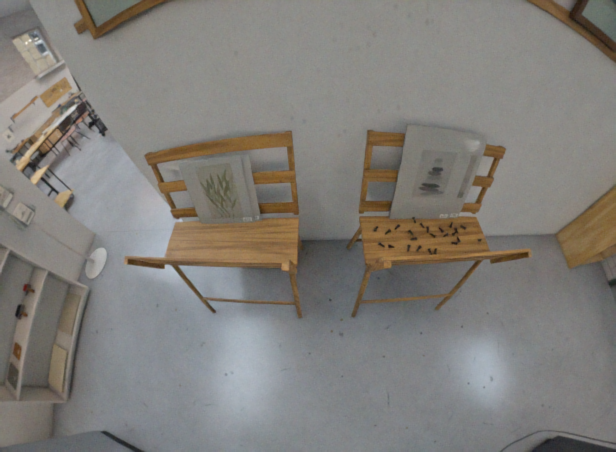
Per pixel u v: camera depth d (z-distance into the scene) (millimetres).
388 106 619
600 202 740
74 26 245
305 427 884
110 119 597
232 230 888
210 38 424
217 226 905
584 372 619
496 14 260
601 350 631
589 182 664
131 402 919
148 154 694
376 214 1187
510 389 787
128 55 407
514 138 614
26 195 870
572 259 1060
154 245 1550
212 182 775
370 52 466
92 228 1737
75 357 1038
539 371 779
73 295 1239
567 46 217
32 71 2479
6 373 478
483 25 305
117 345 1126
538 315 984
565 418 509
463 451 659
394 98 589
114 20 280
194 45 434
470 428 730
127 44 374
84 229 1536
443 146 626
